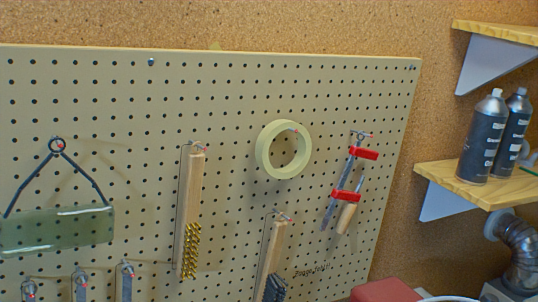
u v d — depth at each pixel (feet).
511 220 4.325
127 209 2.478
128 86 2.237
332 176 3.124
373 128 3.143
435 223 4.069
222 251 2.903
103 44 2.195
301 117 2.813
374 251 3.797
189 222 2.564
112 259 2.546
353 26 2.857
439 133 3.640
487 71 3.286
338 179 3.162
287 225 3.091
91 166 2.295
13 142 2.081
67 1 2.056
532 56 3.016
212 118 2.522
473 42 3.362
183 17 2.331
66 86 2.102
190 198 2.504
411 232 3.946
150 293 2.755
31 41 2.046
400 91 3.137
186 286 2.868
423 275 4.287
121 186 2.412
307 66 2.696
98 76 2.153
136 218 2.524
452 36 3.309
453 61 3.411
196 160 2.426
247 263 3.044
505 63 3.172
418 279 4.271
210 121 2.523
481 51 3.314
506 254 4.917
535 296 4.180
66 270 2.438
